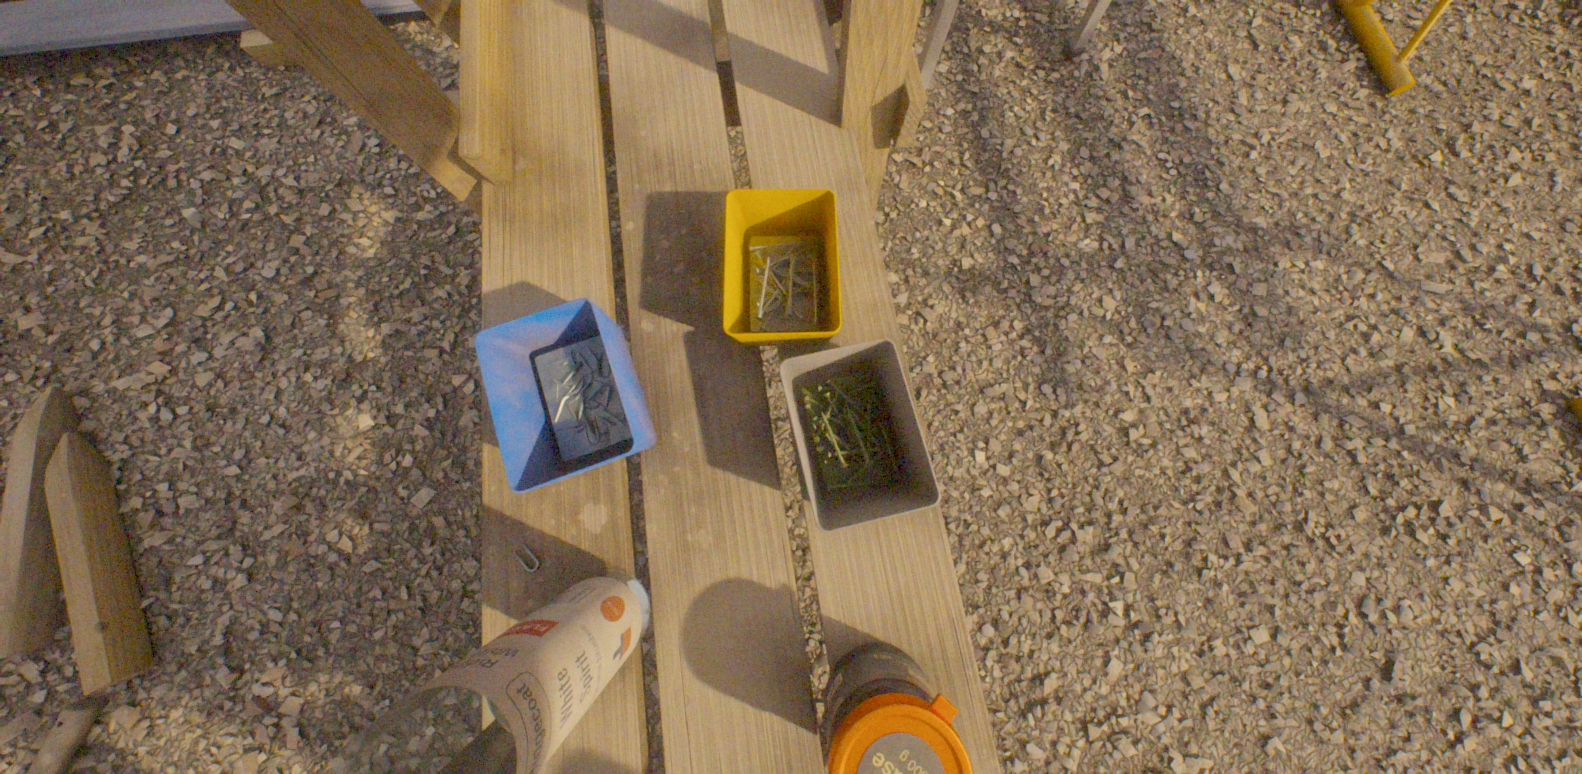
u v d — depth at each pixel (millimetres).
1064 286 741
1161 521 652
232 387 675
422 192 761
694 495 375
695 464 381
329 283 719
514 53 480
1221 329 731
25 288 705
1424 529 660
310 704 579
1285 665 615
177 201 747
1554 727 598
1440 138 834
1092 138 817
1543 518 664
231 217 740
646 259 426
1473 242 781
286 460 651
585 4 498
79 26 746
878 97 436
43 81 799
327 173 762
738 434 388
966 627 356
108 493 625
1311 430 694
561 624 259
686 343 407
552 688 219
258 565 618
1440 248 777
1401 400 707
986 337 721
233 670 588
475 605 610
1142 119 831
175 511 633
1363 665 617
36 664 578
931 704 277
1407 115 846
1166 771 580
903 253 751
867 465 351
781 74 481
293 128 782
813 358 347
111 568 593
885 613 357
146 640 587
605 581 329
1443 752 592
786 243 411
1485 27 891
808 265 414
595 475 377
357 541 626
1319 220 780
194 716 573
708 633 351
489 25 448
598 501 372
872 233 437
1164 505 663
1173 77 853
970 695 344
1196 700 602
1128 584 630
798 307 404
